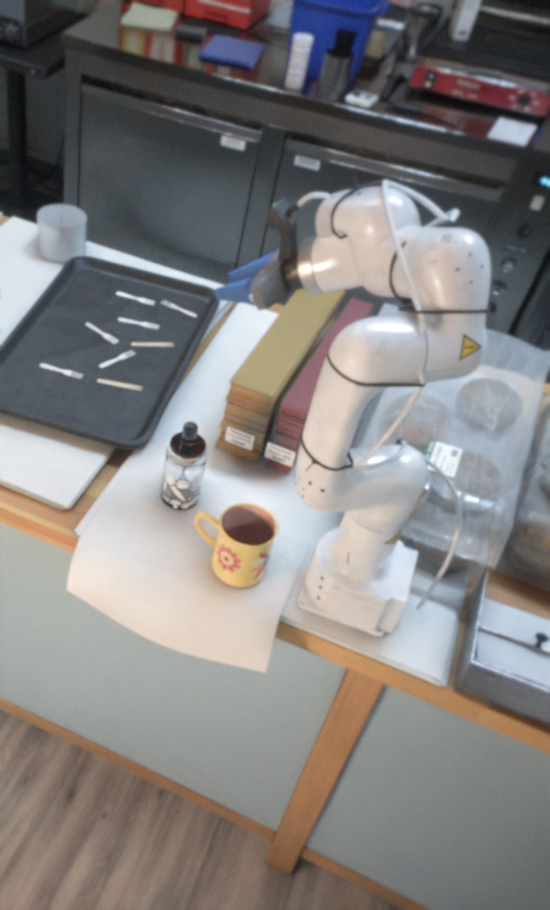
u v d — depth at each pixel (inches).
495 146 103.69
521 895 63.17
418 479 43.78
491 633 50.33
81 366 64.61
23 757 81.49
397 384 38.06
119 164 126.60
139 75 117.27
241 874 75.64
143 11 125.24
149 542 53.09
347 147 113.44
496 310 116.34
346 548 47.76
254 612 49.99
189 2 124.89
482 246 37.38
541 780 54.61
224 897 74.21
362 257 42.16
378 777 61.86
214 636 49.99
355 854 69.67
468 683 47.28
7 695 78.79
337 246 45.18
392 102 108.46
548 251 115.36
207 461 58.90
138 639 64.14
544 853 59.03
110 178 128.63
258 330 70.59
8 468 56.93
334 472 41.34
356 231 41.81
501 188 107.96
